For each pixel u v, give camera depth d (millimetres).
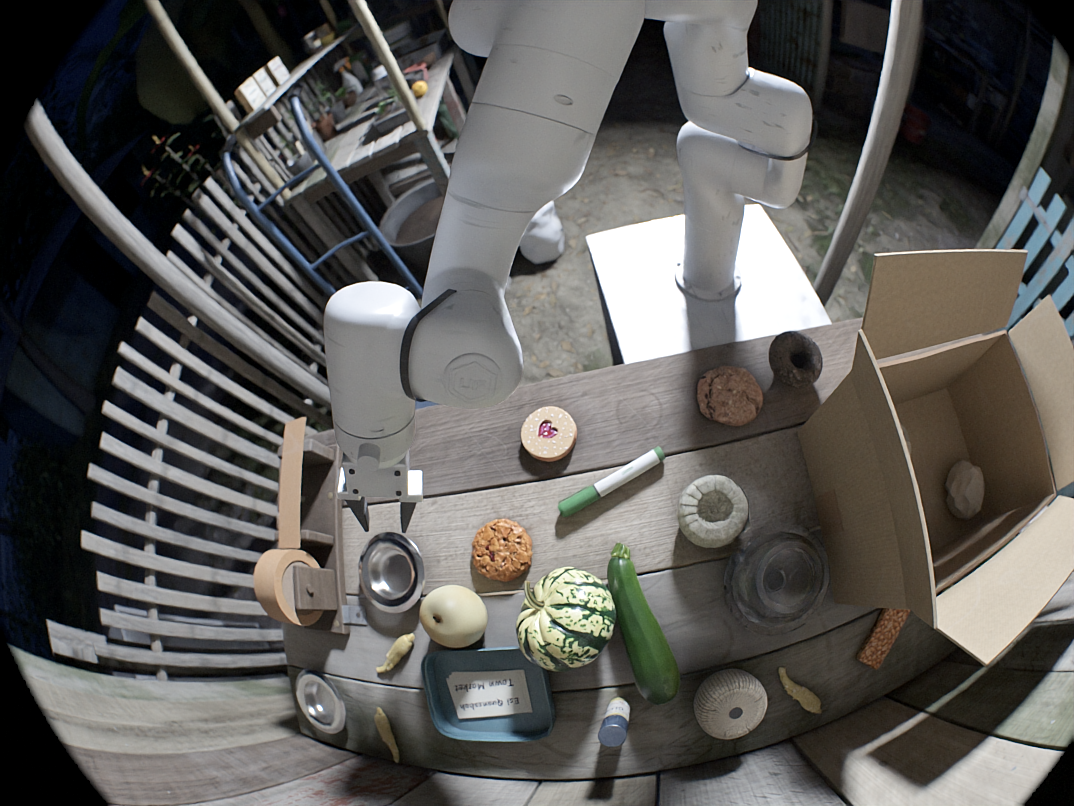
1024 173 583
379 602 471
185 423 723
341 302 252
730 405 495
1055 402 200
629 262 739
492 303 298
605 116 2217
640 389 547
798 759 269
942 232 1444
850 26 1232
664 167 1905
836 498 382
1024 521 205
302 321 1319
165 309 666
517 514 513
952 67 2034
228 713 386
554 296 1681
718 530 417
